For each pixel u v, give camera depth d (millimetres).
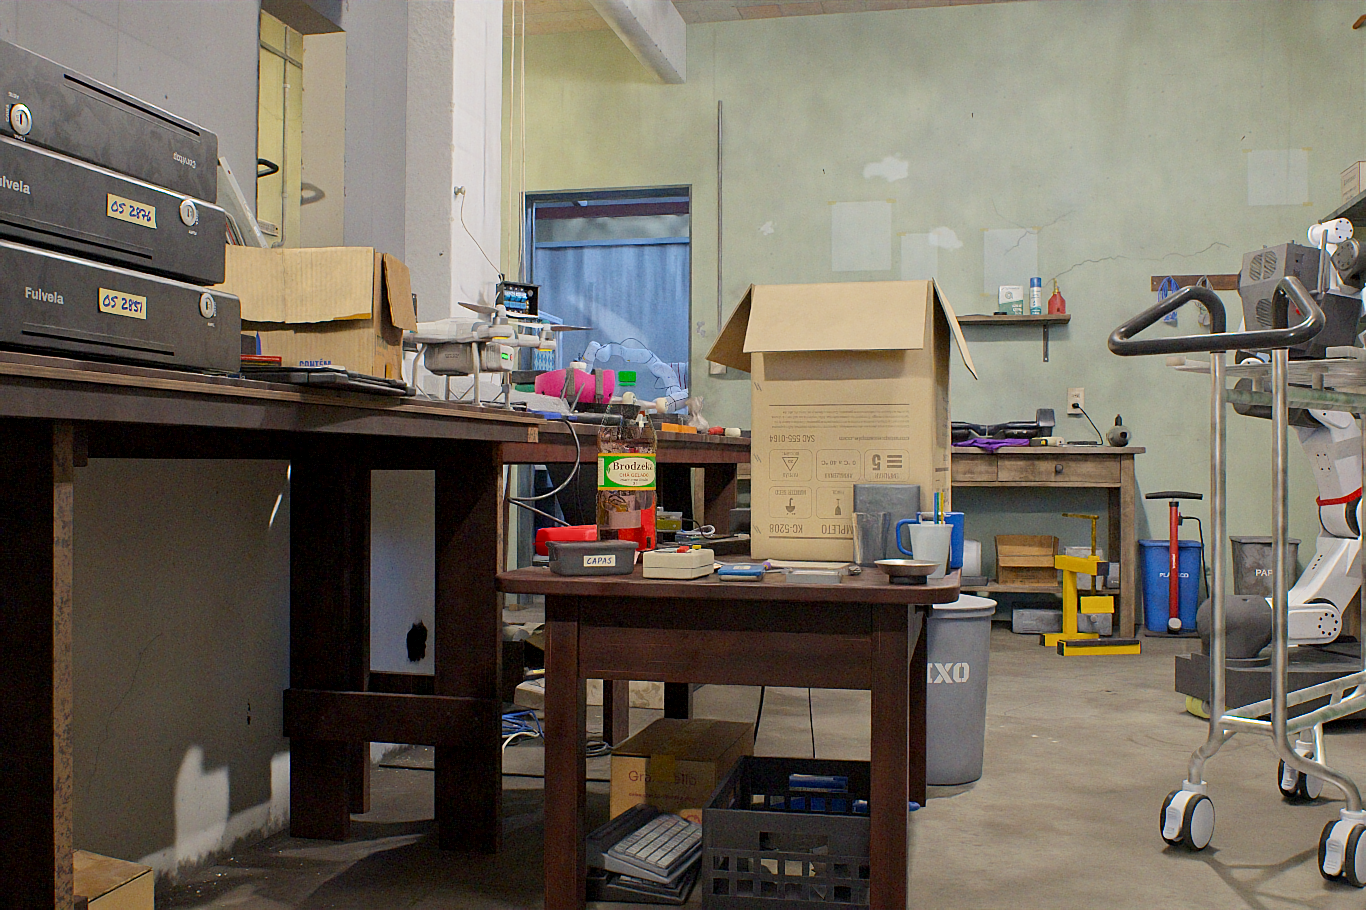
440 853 2379
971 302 6040
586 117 6458
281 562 2524
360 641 2647
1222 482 2294
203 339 1412
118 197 1289
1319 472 3703
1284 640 2207
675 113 6359
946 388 2594
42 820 1223
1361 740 3345
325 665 2458
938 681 2885
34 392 1135
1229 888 2176
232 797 2350
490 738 2358
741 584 1904
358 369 1954
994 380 6013
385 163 4367
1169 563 5420
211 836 2283
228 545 2342
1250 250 5774
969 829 2548
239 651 2377
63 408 1172
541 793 2822
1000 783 2918
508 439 2314
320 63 4102
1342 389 2901
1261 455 5755
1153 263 5865
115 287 1259
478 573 2392
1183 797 2399
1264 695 3436
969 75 6053
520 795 2803
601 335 9342
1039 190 5978
